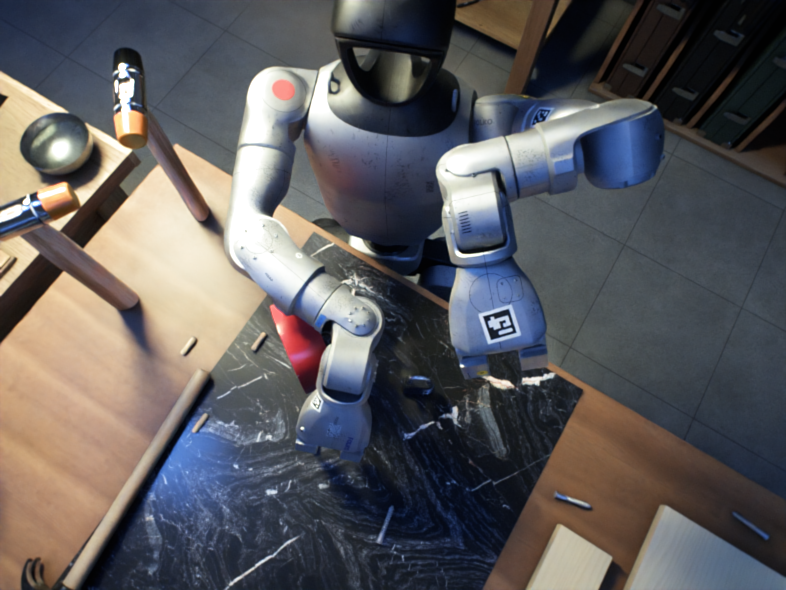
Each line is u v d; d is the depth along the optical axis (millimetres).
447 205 500
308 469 798
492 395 836
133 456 800
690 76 1802
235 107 1999
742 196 1922
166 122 1974
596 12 2169
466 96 674
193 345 853
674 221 1887
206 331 861
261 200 645
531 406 832
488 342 517
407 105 646
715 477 806
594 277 1817
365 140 670
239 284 886
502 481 797
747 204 1912
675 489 799
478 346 520
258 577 752
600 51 2109
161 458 799
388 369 846
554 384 843
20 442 803
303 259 625
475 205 482
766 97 1721
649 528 782
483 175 505
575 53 2104
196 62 2058
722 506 793
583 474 804
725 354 1742
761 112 1771
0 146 958
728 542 778
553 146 490
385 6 482
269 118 658
